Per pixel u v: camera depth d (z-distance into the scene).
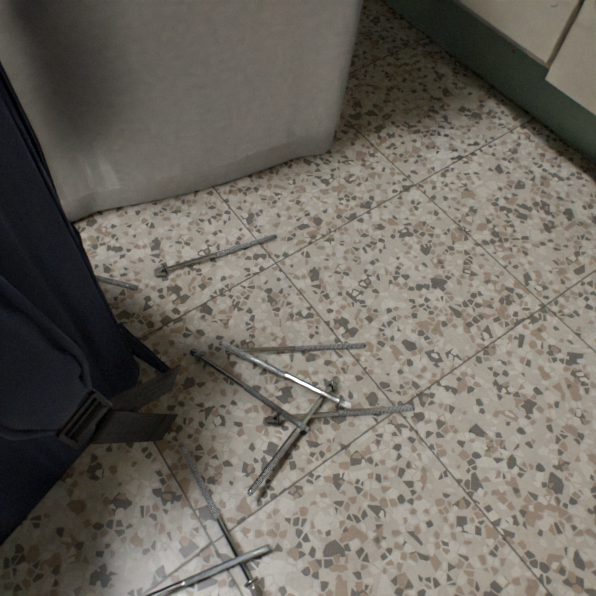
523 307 0.599
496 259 0.630
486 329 0.584
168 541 0.475
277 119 0.624
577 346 0.577
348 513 0.489
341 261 0.624
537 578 0.468
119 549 0.471
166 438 0.519
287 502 0.493
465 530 0.485
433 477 0.507
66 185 0.591
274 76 0.573
